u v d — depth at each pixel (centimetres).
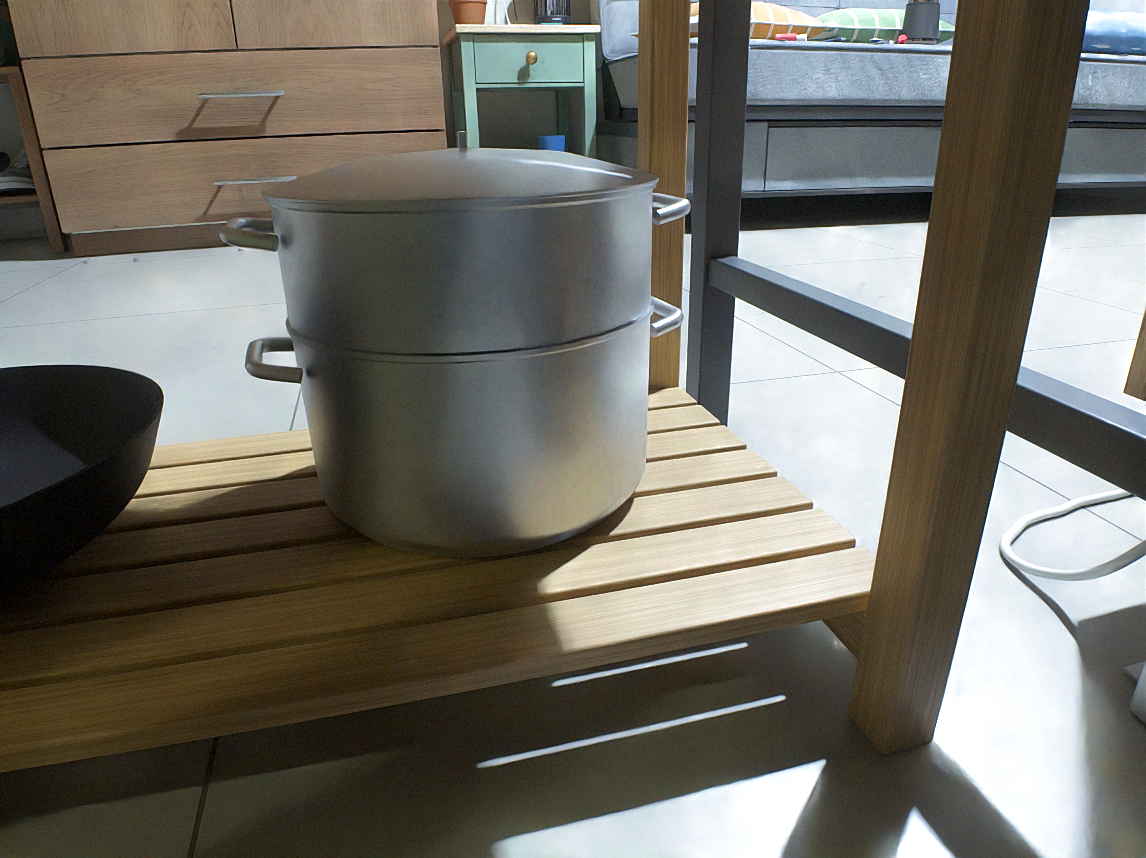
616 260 33.9
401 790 32.5
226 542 39.1
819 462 62.7
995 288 25.2
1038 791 31.5
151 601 34.2
